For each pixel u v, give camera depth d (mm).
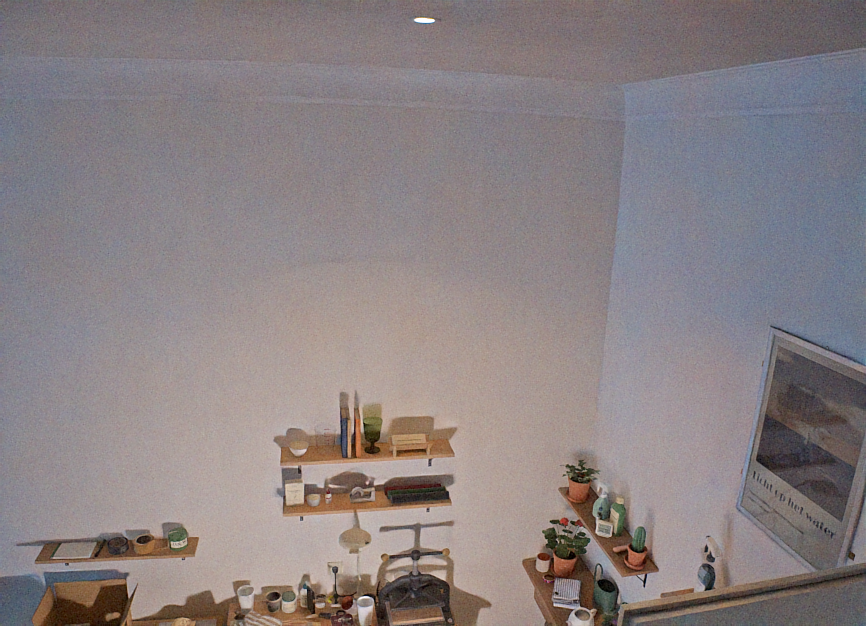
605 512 3152
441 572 3499
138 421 2932
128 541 3064
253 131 2705
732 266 2274
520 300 3162
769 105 2020
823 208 1834
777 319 2044
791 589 1269
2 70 2403
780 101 1968
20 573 3007
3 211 2573
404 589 3234
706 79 2297
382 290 3008
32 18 1612
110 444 2932
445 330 3124
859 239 1705
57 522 2978
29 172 2556
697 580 2289
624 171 3064
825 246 1831
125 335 2817
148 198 2687
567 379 3333
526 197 3030
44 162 2559
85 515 2998
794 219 1956
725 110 2260
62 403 2836
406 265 3000
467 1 1391
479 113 2881
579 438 3446
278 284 2901
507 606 3661
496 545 3524
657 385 2803
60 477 2923
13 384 2767
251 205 2785
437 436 3267
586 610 3044
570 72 2549
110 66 2474
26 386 2781
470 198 2977
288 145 2751
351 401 3122
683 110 2515
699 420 2487
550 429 3393
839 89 1726
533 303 3181
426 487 3266
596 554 3405
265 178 2767
